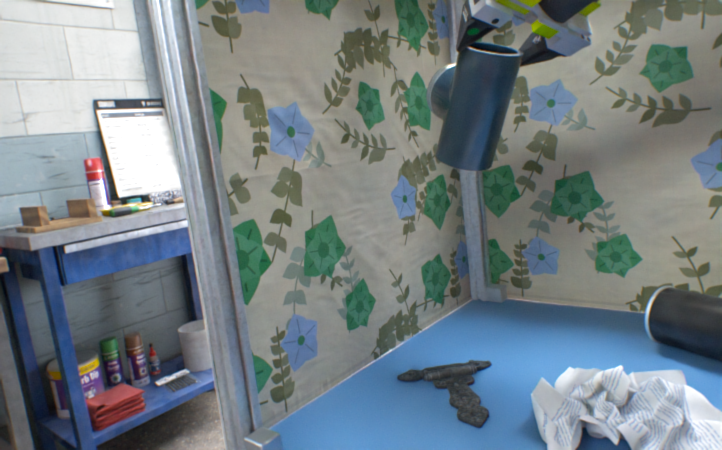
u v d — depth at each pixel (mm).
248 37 600
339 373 721
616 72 798
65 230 1570
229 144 580
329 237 703
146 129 2254
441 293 922
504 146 934
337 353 717
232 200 584
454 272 956
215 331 556
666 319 678
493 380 676
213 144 530
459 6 907
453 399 631
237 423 561
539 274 939
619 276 853
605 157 832
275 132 630
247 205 599
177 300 2398
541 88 874
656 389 550
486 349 772
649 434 505
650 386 550
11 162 1900
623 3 775
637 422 502
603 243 859
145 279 2283
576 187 869
